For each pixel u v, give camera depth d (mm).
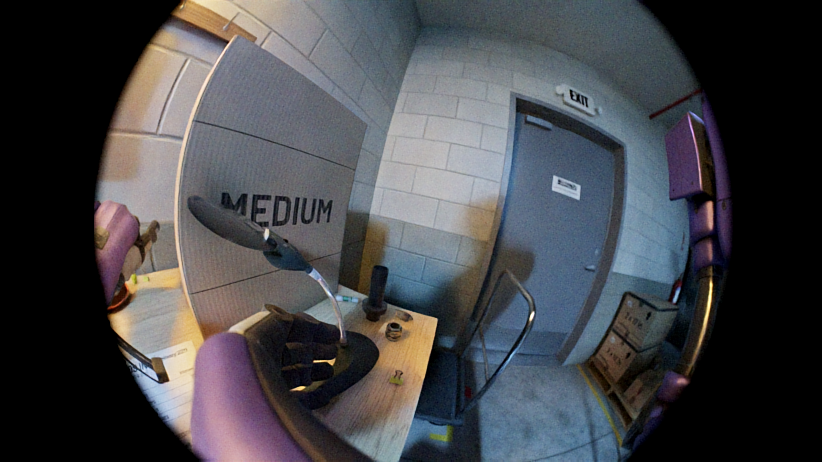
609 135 834
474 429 556
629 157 788
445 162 1204
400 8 723
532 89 1001
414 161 1252
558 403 598
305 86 195
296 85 180
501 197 1121
